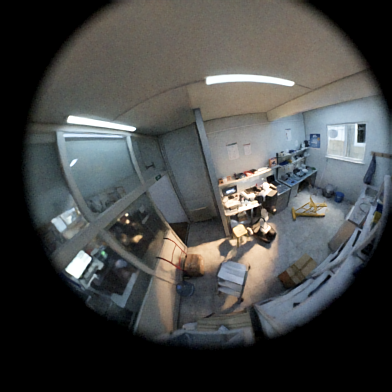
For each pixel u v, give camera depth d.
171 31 0.129
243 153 2.100
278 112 1.476
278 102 1.198
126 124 0.776
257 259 0.996
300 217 1.366
